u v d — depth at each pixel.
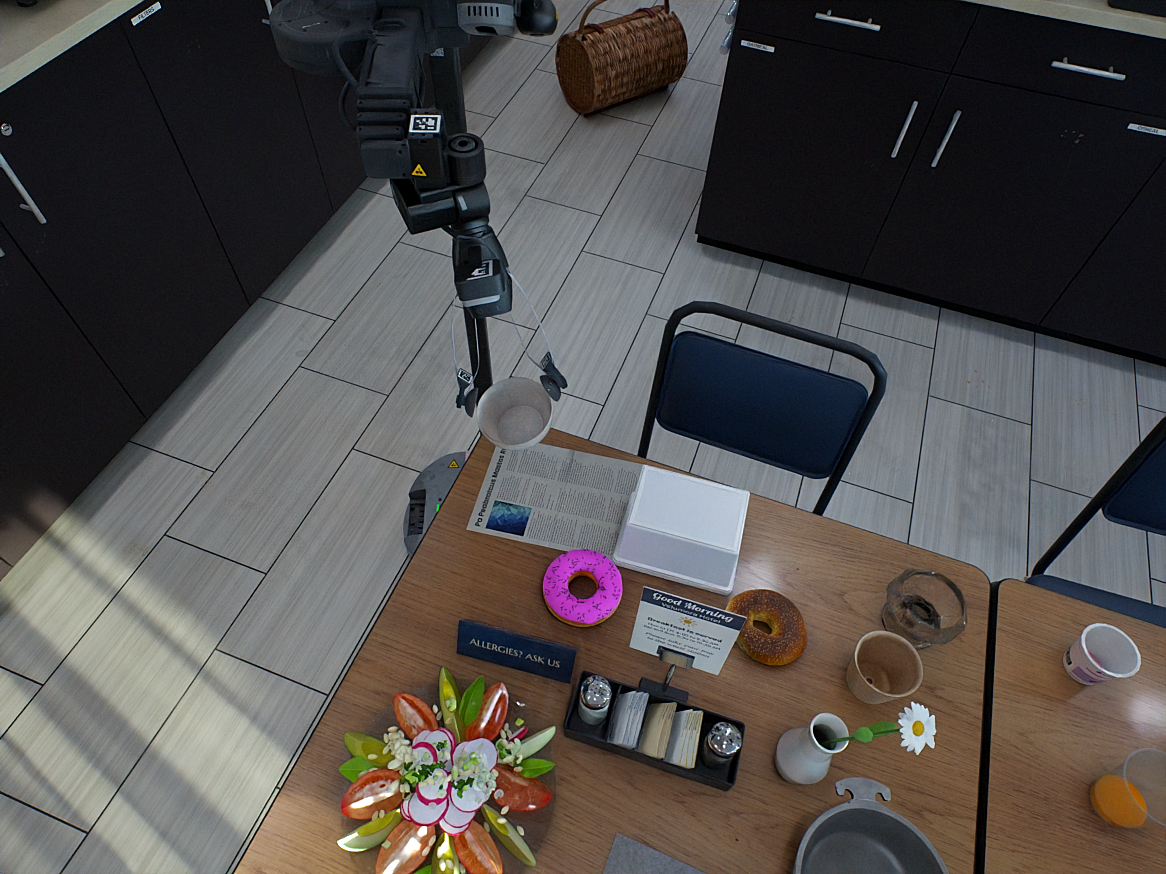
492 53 3.229
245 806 1.524
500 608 0.996
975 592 1.035
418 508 1.808
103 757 1.568
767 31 1.887
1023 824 0.870
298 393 2.133
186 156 1.792
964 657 0.981
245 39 1.855
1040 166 1.906
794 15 1.838
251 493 1.941
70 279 1.602
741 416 1.286
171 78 1.687
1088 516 1.300
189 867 1.460
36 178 1.466
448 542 1.049
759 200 2.259
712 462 2.050
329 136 2.282
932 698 0.949
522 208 2.642
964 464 2.077
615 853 0.834
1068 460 2.098
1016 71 1.764
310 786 0.864
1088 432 2.158
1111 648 0.962
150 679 1.662
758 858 0.839
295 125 2.122
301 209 2.261
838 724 0.799
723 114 2.093
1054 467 2.082
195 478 1.960
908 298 2.447
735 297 2.424
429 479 1.796
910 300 2.445
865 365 2.275
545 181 2.735
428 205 0.809
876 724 0.771
